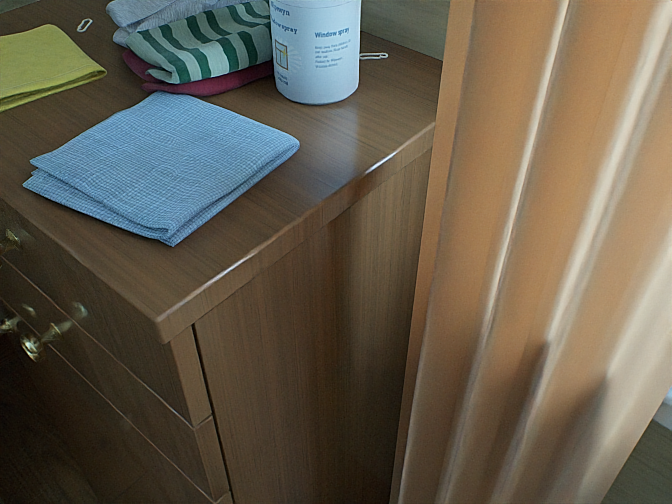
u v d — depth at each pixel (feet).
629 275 1.324
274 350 1.686
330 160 1.583
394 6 2.053
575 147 1.221
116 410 2.081
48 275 1.740
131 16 1.912
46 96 1.803
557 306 1.578
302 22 1.602
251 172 1.486
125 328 1.510
